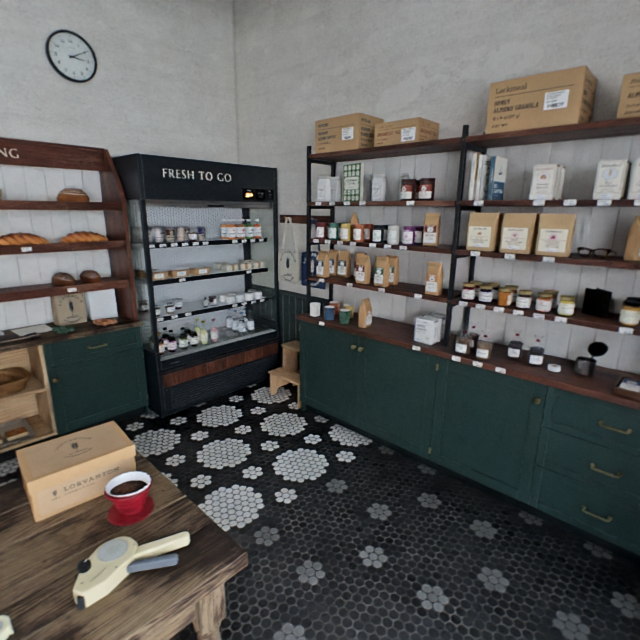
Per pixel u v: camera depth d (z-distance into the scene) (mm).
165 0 3257
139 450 2852
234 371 3678
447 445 2519
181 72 3450
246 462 2732
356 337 2861
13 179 2750
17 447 2710
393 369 2699
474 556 2005
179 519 1137
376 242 2719
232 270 3645
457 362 2368
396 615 1708
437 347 2480
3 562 992
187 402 3386
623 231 2031
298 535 2123
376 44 2781
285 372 3656
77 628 838
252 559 1974
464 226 2575
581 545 2079
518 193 2328
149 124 3337
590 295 2061
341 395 3073
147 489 1133
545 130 1925
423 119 2400
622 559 1997
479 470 2400
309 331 3190
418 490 2476
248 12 3558
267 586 1833
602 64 1982
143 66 3226
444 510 2313
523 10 2165
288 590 1815
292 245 3695
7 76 2643
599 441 1937
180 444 2931
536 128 1949
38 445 1255
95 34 2953
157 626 869
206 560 1005
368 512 2291
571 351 2285
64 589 924
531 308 2196
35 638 818
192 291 3790
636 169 1745
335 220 3285
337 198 3057
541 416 2099
